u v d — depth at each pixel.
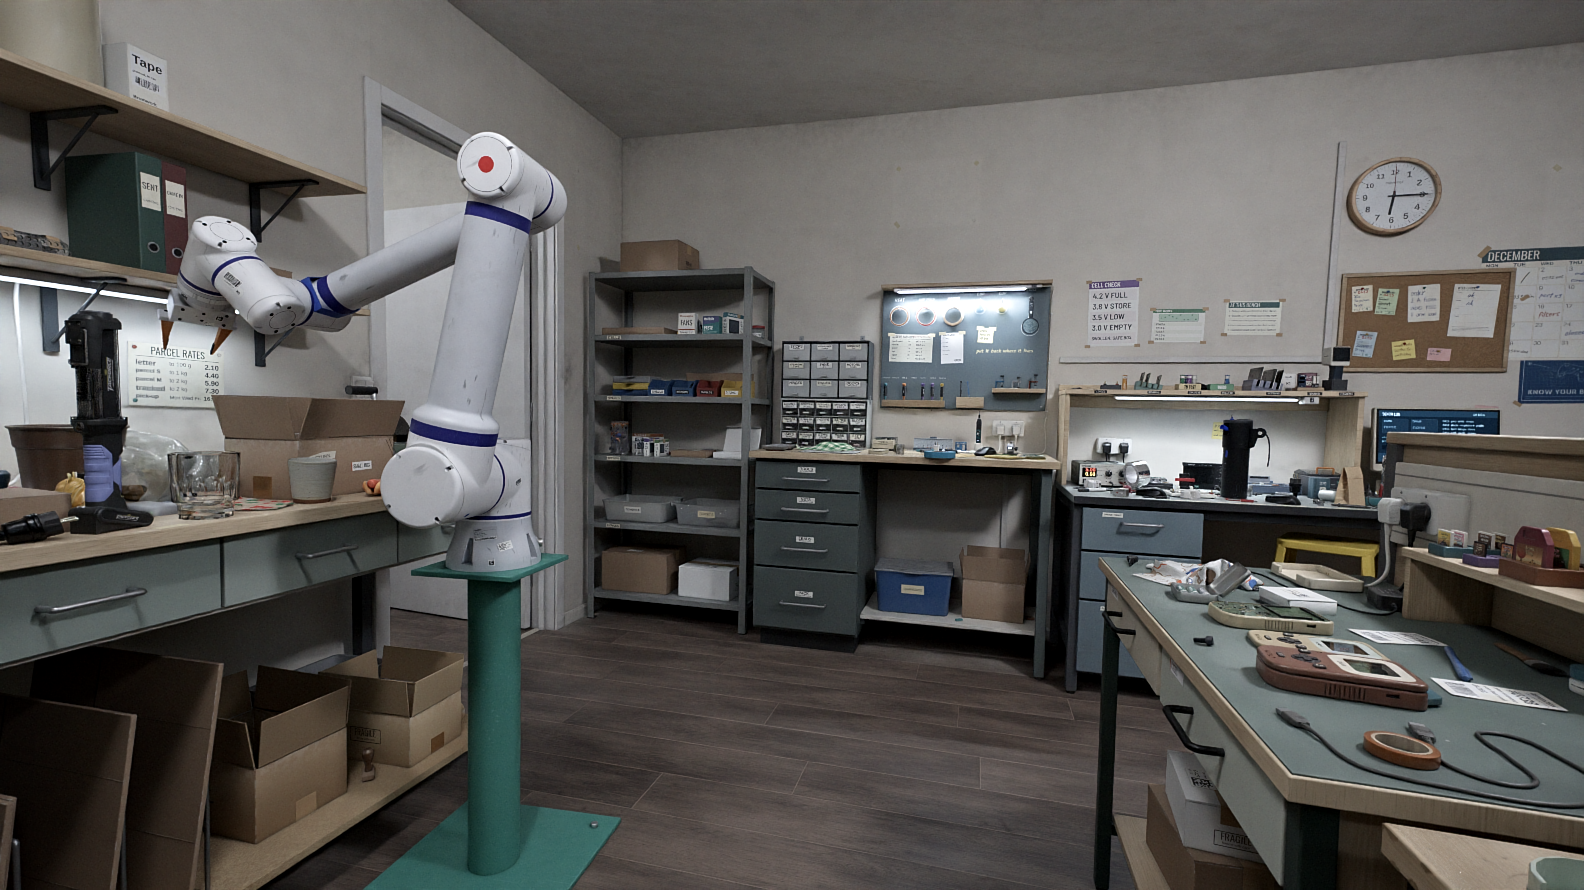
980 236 3.342
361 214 2.240
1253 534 3.107
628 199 3.815
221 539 1.284
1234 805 0.790
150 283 1.520
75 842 1.203
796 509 3.023
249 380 1.919
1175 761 1.403
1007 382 3.328
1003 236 3.315
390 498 1.315
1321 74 2.954
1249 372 2.998
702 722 2.391
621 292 3.852
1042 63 2.913
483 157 1.269
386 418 1.716
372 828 1.771
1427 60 2.859
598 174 3.585
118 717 1.199
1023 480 3.349
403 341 3.526
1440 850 0.542
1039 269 3.280
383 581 2.355
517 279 1.360
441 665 1.988
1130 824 1.561
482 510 1.439
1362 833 0.633
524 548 1.551
